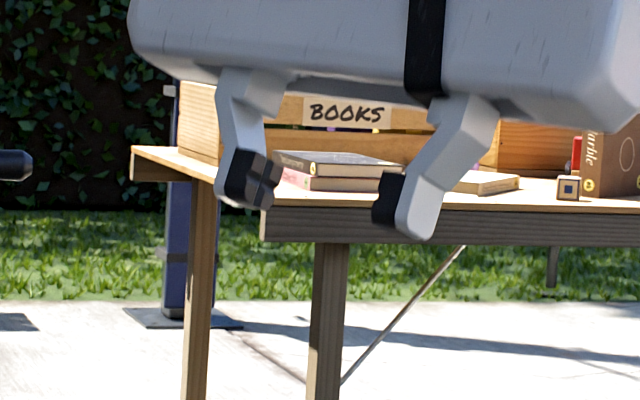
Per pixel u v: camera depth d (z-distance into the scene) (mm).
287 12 565
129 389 4235
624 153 2455
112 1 7886
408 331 5319
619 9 496
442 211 2229
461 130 521
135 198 8059
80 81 7909
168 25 594
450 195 2315
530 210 2274
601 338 5419
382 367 4721
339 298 2236
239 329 5164
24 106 7817
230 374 4495
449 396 4398
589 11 498
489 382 4610
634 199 2438
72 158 7902
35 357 4550
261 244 7131
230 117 575
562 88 496
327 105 2574
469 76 516
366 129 2649
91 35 7901
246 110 585
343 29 549
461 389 4495
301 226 2160
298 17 562
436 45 524
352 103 2588
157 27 597
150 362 4583
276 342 4991
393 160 2624
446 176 532
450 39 524
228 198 570
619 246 2331
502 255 7365
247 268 6354
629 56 502
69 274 5952
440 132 524
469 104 523
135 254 6430
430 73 523
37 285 5572
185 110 2702
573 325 5635
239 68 580
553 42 502
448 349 5057
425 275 6348
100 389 4214
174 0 597
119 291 5639
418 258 6853
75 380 4298
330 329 2236
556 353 5106
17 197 7835
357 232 2189
